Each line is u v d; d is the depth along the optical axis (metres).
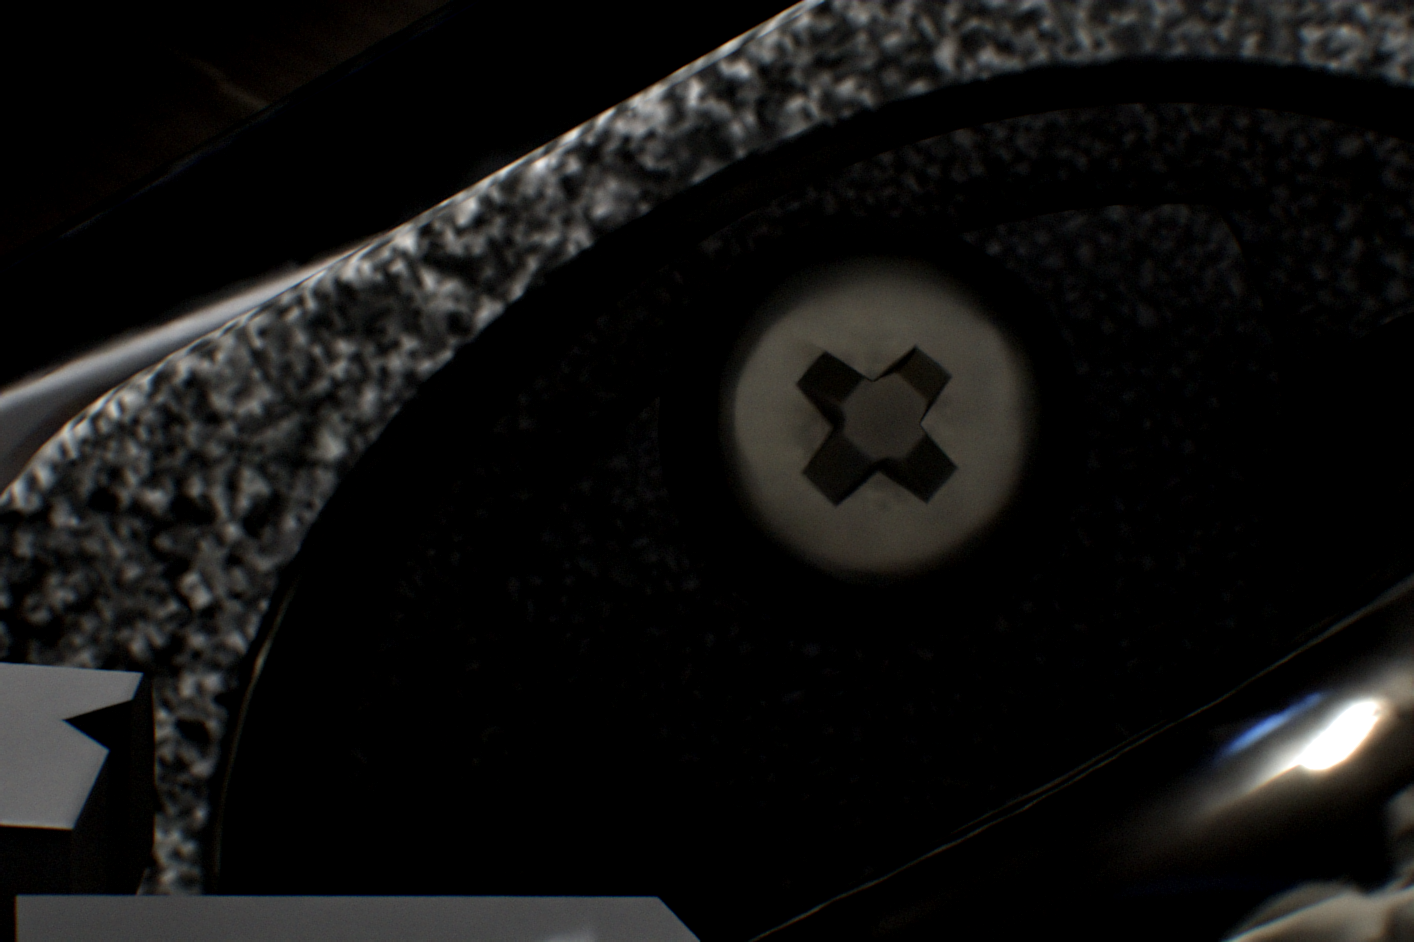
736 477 0.149
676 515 0.148
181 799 0.142
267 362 0.139
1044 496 0.150
